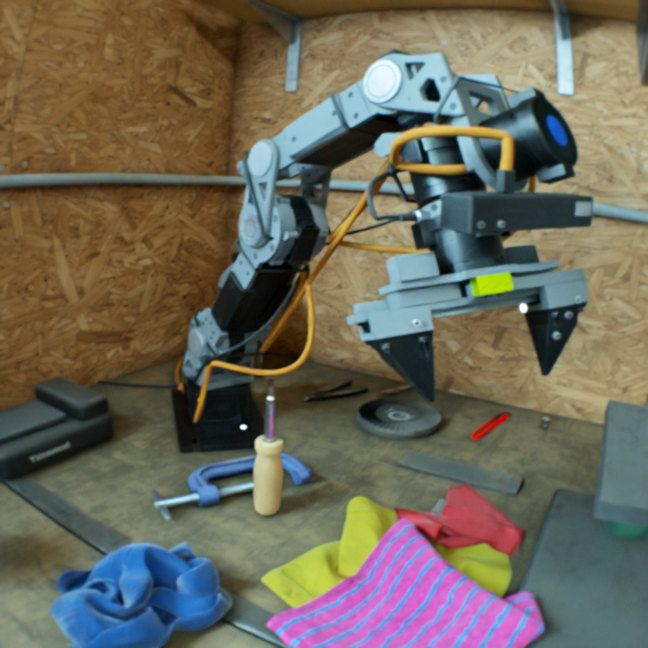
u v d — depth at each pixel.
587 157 0.727
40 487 0.548
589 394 0.811
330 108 0.441
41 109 0.663
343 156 0.516
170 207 0.955
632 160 0.689
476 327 0.891
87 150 0.762
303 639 0.348
